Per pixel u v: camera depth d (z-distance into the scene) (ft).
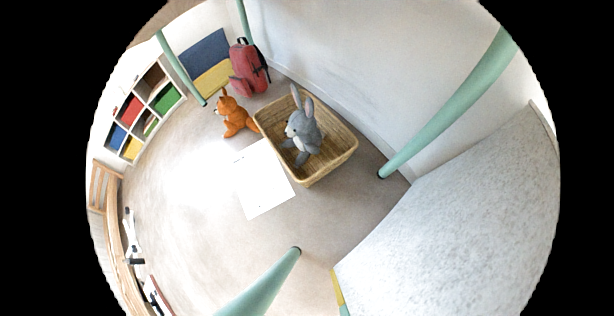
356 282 0.753
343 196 1.755
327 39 1.147
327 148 1.901
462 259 0.292
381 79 1.146
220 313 0.219
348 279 0.862
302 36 1.312
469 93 0.393
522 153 0.174
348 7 0.632
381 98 1.334
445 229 0.508
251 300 0.354
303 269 1.496
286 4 0.859
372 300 0.496
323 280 1.464
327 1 0.649
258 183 1.762
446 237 0.461
